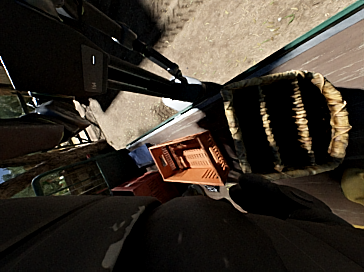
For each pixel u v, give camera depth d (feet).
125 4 4.796
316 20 2.071
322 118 0.978
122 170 3.536
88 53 1.101
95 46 1.114
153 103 5.354
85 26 7.411
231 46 2.941
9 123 0.345
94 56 1.155
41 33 0.841
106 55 1.250
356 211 1.101
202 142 1.378
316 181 1.219
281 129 1.231
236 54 2.920
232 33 2.859
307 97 1.051
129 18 4.869
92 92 1.376
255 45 2.657
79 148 9.076
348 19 0.870
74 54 1.037
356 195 0.995
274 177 0.831
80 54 1.065
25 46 0.832
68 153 8.439
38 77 0.981
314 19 2.081
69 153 8.485
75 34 0.959
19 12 0.732
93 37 7.160
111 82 1.913
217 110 1.667
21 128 0.352
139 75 2.193
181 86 3.275
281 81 0.892
